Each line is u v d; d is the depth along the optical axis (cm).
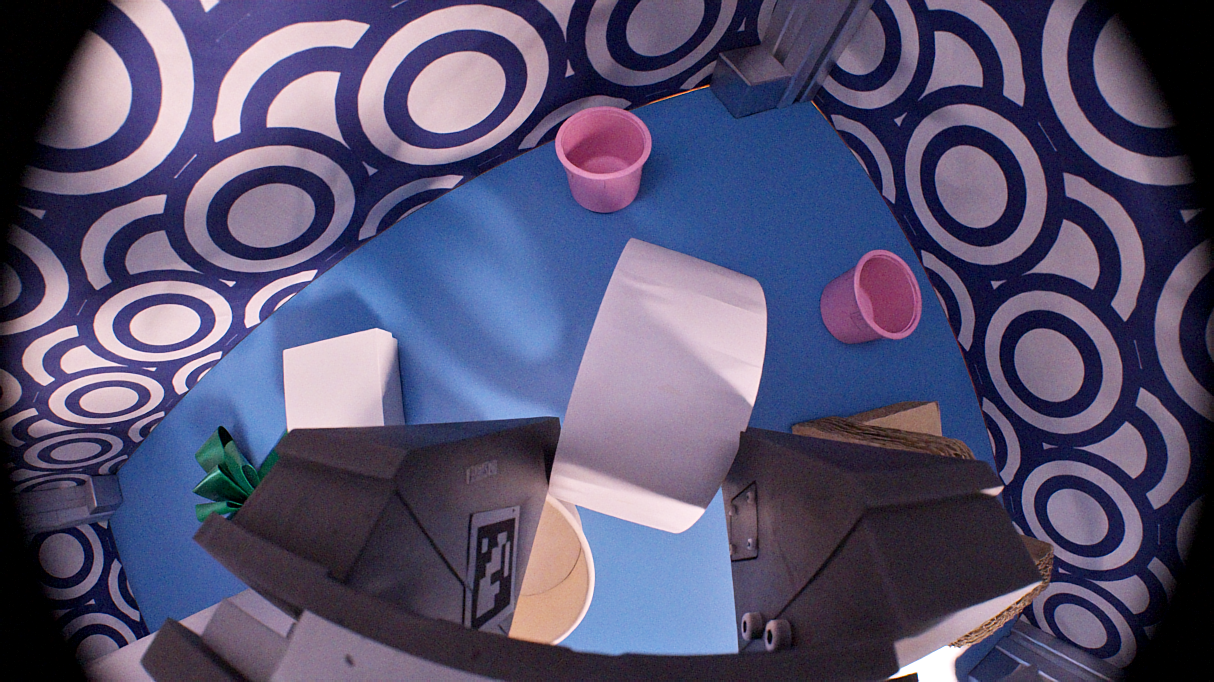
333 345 18.3
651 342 10.1
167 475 19.6
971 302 18.3
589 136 19.8
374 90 12.4
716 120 22.7
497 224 21.7
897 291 18.1
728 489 10.6
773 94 20.9
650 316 10.3
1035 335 13.9
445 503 5.3
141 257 9.7
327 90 10.9
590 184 18.4
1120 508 8.8
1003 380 17.4
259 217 14.1
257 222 14.2
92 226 6.5
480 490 6.6
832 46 16.9
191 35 5.0
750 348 10.2
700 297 10.9
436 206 22.0
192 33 5.0
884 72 15.8
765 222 21.7
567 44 15.3
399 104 13.9
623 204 21.1
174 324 14.7
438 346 20.9
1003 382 17.4
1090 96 5.8
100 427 14.1
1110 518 9.5
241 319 19.4
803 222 21.7
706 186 22.0
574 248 21.5
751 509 8.0
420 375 20.7
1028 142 9.9
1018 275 13.9
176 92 6.1
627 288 10.6
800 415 20.3
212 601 18.2
